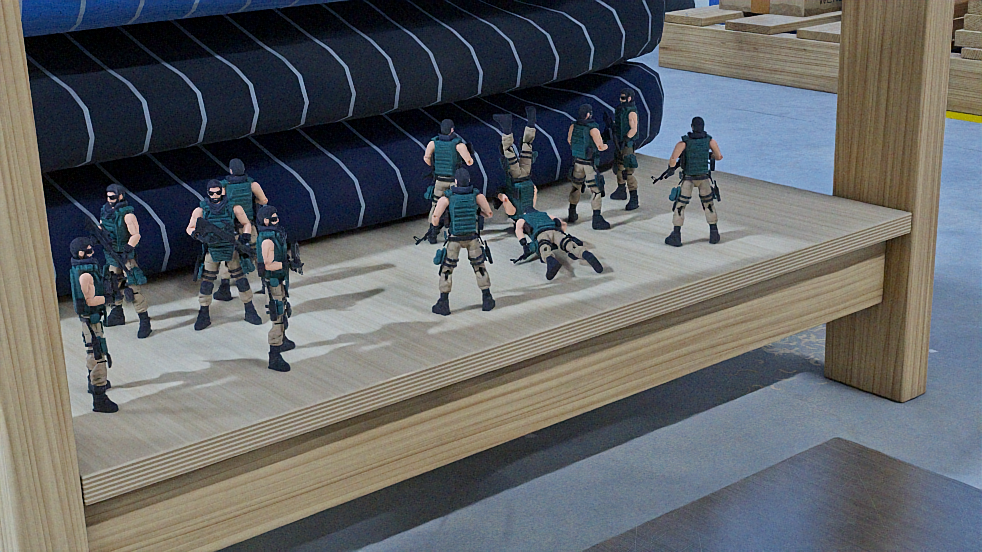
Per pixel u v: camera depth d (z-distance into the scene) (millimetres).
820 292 1216
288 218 1146
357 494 936
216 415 852
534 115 1182
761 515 925
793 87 2761
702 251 1142
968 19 2464
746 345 1166
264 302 1050
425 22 1250
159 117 1050
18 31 699
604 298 1038
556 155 1321
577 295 1046
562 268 1109
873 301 1269
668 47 2992
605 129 1265
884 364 1294
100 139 1024
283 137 1222
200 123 1073
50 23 983
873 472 980
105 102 1029
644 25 1359
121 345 971
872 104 1244
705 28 2901
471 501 1128
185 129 1068
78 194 1093
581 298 1039
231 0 1065
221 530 873
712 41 2894
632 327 1072
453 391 970
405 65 1187
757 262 1113
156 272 1092
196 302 1054
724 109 2578
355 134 1247
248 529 886
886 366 1293
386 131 1263
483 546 1058
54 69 1059
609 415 1282
